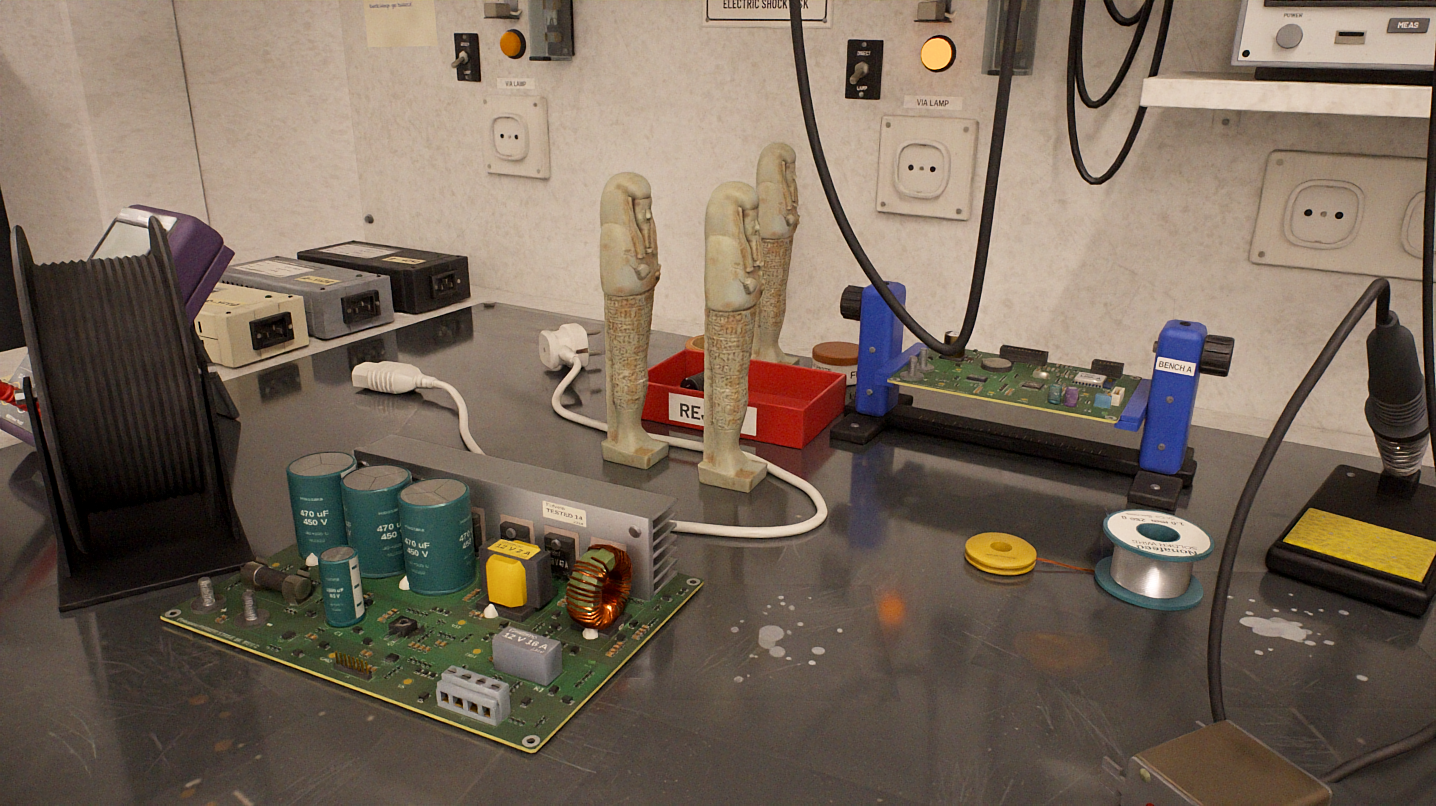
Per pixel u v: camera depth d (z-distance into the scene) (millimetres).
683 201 984
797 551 566
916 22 824
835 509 617
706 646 477
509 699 421
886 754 407
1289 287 748
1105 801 384
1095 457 671
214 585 523
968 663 467
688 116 954
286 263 1026
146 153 1365
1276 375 769
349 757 401
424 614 492
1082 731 423
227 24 1324
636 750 408
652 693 443
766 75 903
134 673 451
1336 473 639
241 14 1306
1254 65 566
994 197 529
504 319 1012
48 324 471
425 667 452
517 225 1097
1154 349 641
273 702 433
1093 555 567
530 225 1088
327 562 470
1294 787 350
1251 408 785
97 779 388
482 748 407
